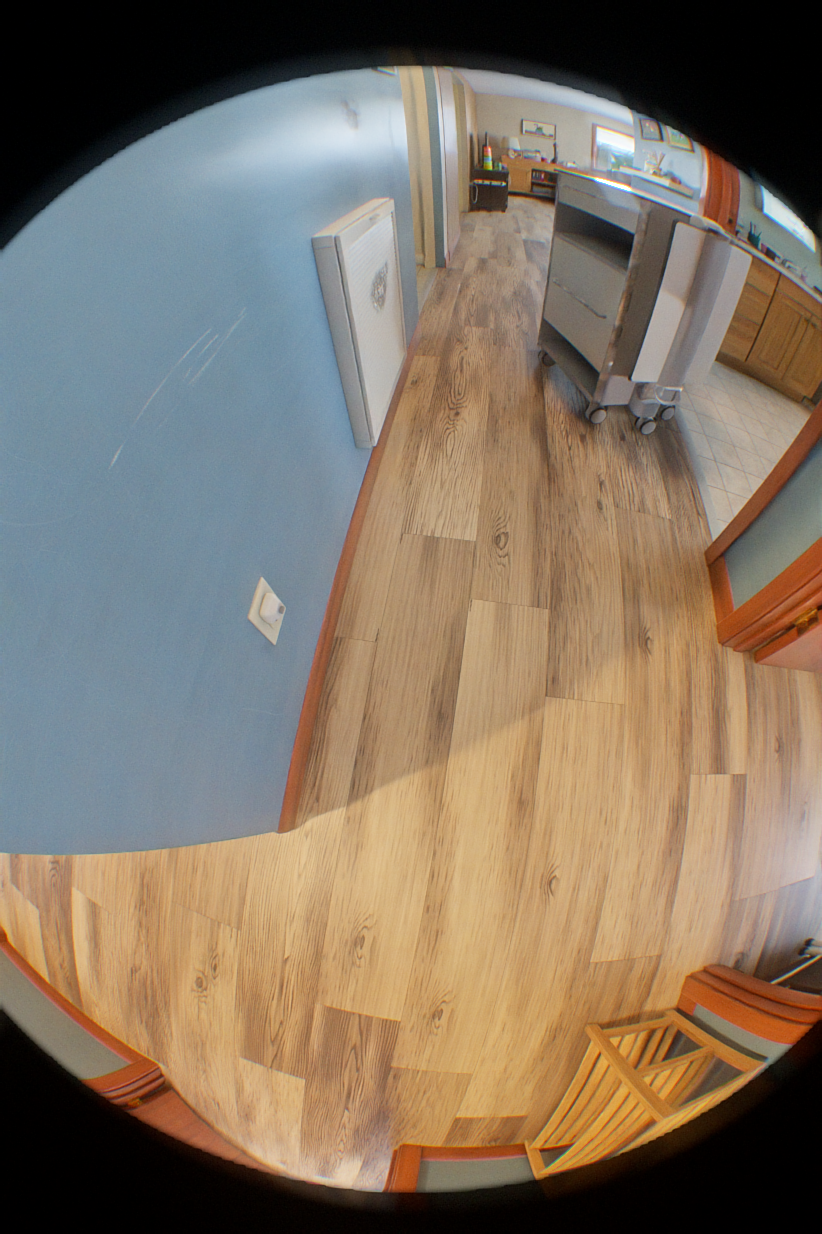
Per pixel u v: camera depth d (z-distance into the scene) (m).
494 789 0.851
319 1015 0.650
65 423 0.207
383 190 0.650
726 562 0.934
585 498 1.127
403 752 0.892
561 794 0.836
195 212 0.216
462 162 2.092
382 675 0.961
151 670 0.376
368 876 0.791
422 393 1.336
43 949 0.624
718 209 0.477
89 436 0.237
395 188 0.721
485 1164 0.275
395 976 0.695
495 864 0.788
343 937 0.736
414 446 1.229
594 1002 0.623
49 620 0.234
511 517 1.109
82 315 0.172
